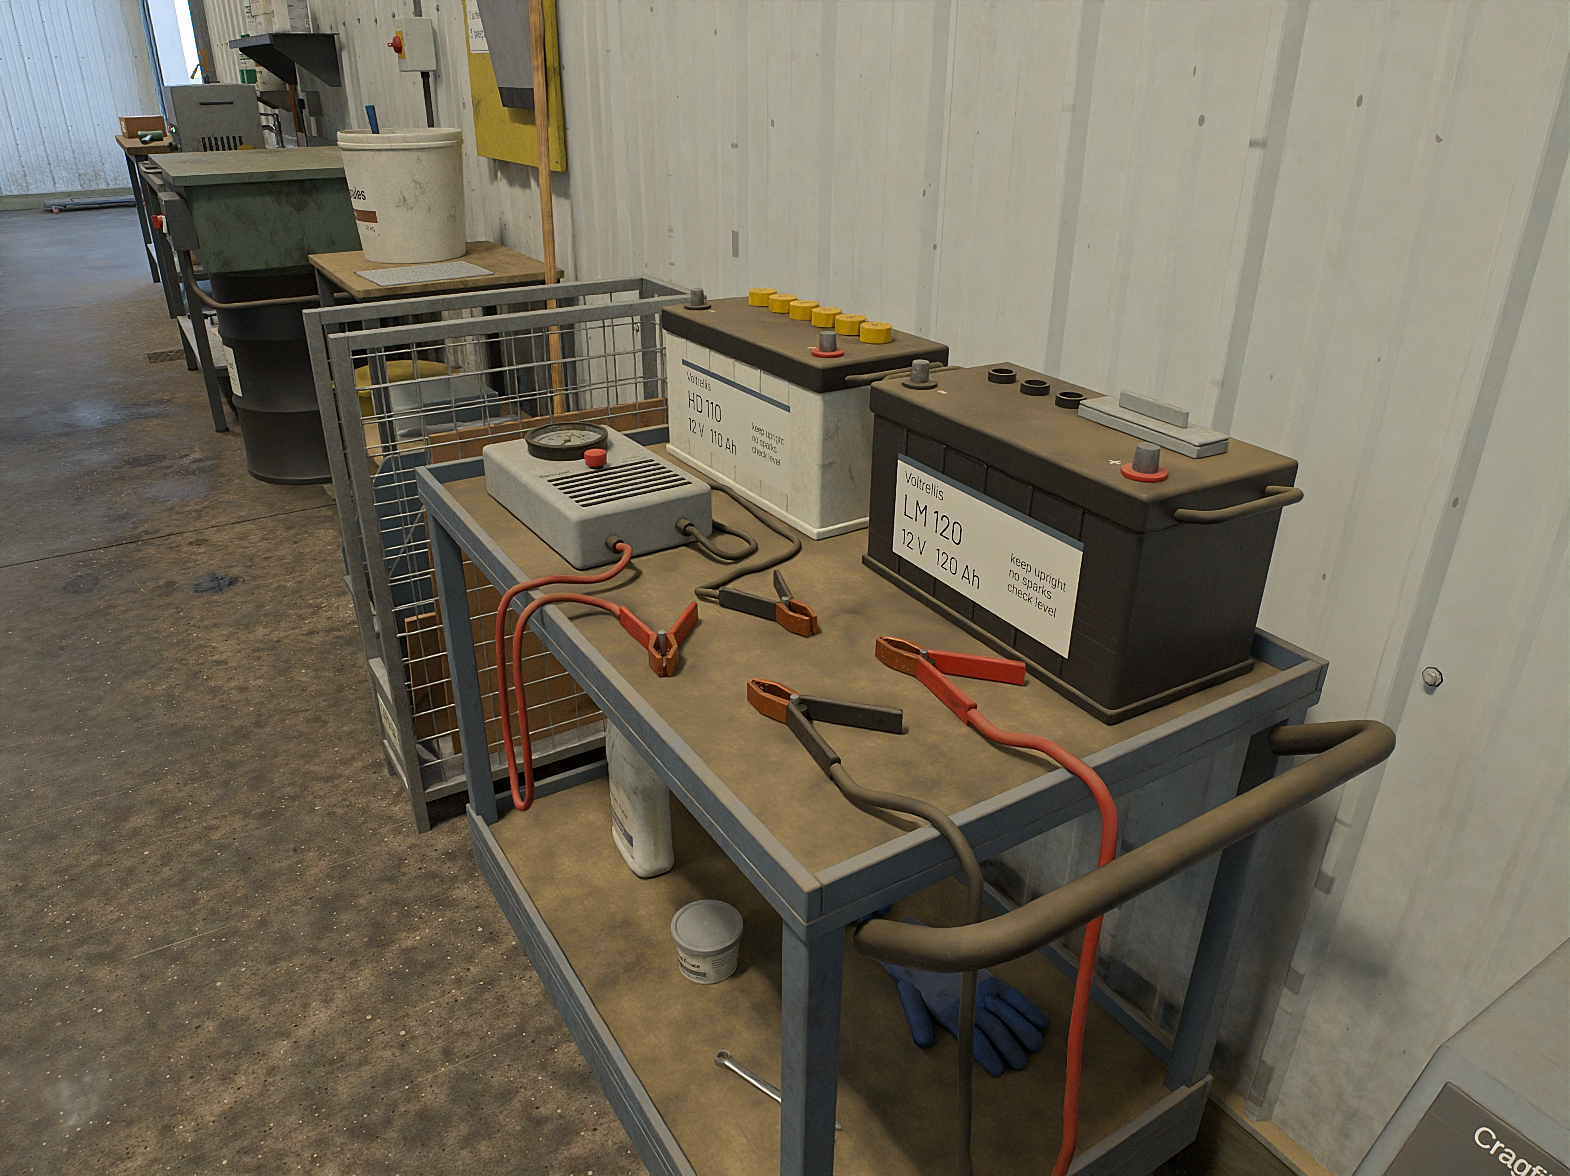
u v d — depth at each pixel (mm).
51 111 9930
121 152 10357
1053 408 934
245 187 2759
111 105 10167
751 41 1555
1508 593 836
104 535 2992
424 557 1912
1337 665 982
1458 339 825
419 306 1698
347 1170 1271
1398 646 906
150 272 6854
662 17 1720
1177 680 854
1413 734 932
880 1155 1040
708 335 1231
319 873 1747
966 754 792
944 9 1202
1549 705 828
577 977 1217
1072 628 841
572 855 1437
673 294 1798
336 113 3898
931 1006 1189
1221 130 956
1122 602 788
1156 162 1022
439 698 1916
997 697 864
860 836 706
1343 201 873
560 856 1435
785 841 701
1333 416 929
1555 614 809
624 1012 1198
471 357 3131
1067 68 1062
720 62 1639
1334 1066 1084
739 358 1185
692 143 1769
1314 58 868
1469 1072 471
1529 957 885
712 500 1247
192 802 1910
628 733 831
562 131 2150
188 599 2637
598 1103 1364
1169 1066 1102
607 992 1224
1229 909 985
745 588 1039
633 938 1301
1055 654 865
